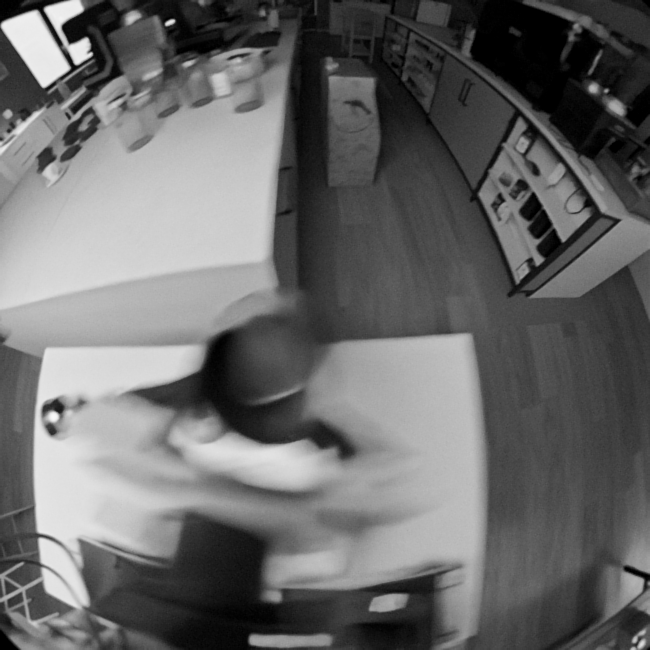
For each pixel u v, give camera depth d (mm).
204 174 581
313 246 1568
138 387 128
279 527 81
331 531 89
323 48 3300
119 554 247
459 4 3075
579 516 994
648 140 1815
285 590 67
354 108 1141
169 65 813
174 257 491
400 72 2371
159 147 649
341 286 1483
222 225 518
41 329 634
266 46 1095
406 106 2314
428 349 429
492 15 796
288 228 963
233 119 687
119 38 507
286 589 68
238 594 53
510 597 845
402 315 1435
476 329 1419
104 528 68
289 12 2003
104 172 626
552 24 508
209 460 91
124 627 153
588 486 1062
